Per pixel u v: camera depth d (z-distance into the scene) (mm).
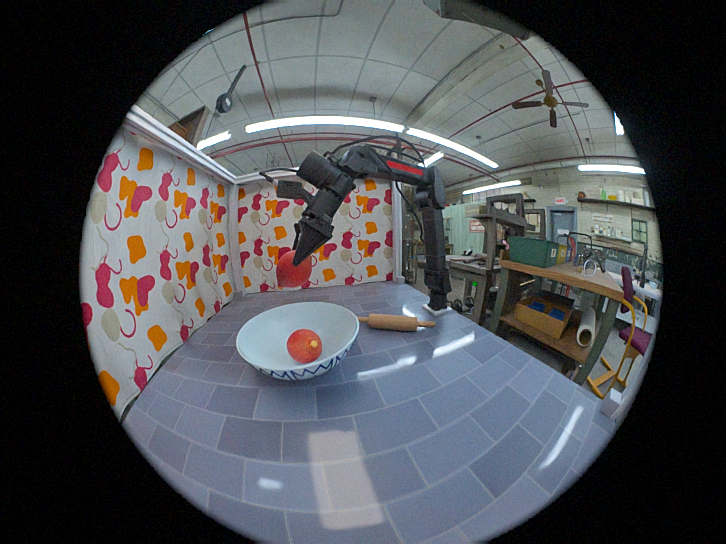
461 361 293
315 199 282
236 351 305
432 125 2335
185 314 306
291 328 376
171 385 115
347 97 1629
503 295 768
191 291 348
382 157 319
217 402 149
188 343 267
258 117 1584
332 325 386
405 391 239
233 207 602
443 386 237
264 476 64
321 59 758
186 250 326
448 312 526
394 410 201
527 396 150
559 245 580
